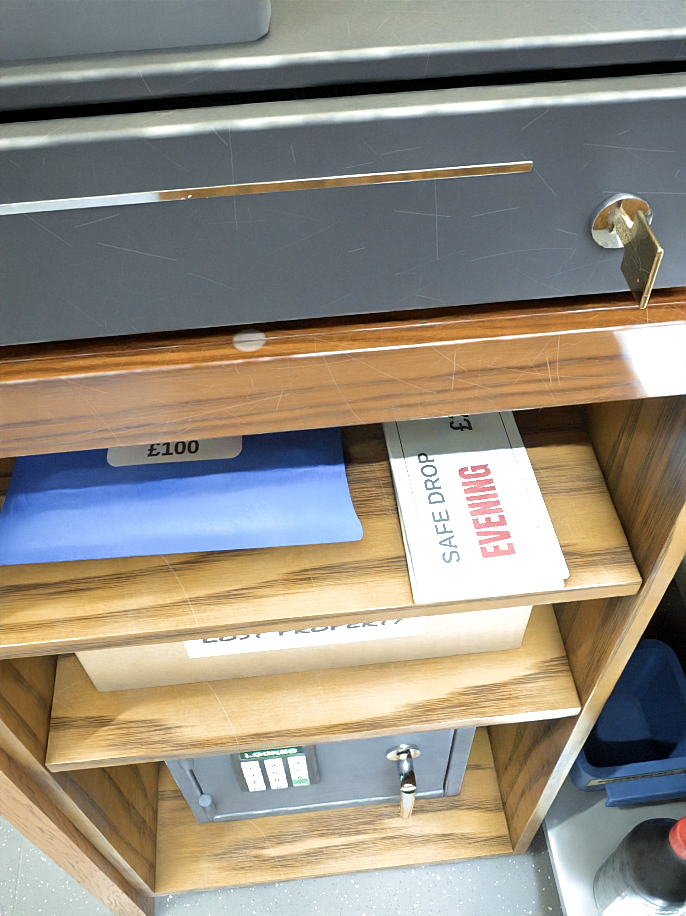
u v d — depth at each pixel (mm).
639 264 284
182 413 352
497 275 317
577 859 1036
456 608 565
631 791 991
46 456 612
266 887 1153
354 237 297
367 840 1096
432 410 366
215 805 1066
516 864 1164
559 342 342
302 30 270
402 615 565
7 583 574
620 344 346
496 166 280
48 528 578
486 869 1161
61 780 747
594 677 686
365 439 646
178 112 265
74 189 271
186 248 293
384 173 278
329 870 1075
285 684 746
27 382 330
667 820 876
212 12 258
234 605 559
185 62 259
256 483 591
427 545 570
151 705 736
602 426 614
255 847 1095
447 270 312
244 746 716
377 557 579
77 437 357
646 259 278
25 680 682
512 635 738
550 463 627
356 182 279
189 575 574
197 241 292
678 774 1002
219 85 263
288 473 597
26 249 287
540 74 388
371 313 348
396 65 264
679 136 278
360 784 1059
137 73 258
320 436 620
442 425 637
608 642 645
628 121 272
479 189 287
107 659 698
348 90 385
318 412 360
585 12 274
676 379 366
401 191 284
